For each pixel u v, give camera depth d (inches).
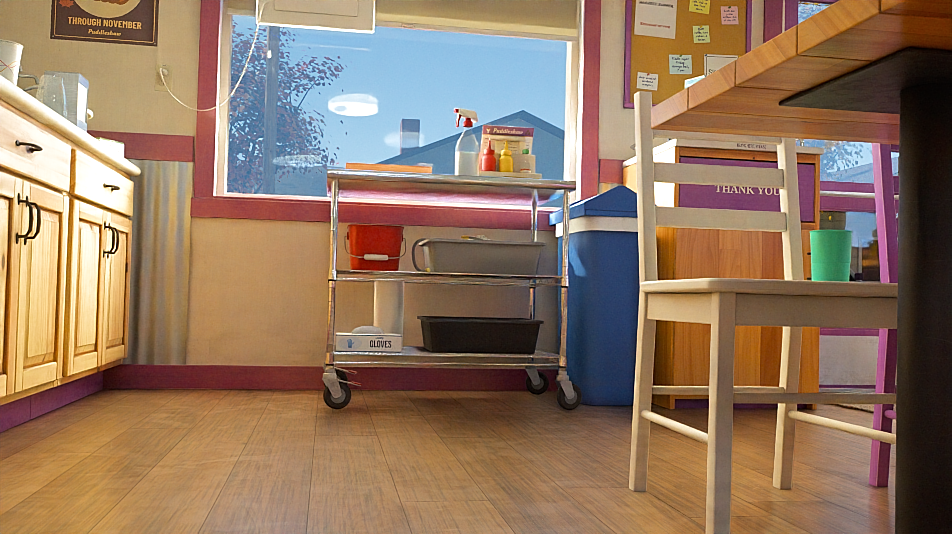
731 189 130.54
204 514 60.96
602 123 151.88
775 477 75.11
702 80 48.96
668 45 153.80
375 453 86.11
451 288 146.49
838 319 58.39
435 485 72.23
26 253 88.20
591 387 129.26
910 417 42.44
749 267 129.82
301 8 141.27
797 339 73.59
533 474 77.80
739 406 131.54
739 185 74.43
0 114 80.17
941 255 41.92
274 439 92.79
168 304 138.23
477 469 79.41
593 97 150.97
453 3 148.42
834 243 61.37
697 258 128.40
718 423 56.30
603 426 108.64
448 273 120.92
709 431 57.16
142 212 137.64
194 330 139.02
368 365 143.74
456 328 124.89
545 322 149.22
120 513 60.65
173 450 84.94
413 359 145.08
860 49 37.94
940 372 41.75
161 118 138.91
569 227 136.33
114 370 136.23
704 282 57.49
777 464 74.85
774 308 57.59
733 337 56.72
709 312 59.36
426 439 95.32
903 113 43.59
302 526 58.48
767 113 51.08
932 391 41.83
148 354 137.64
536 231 143.76
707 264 128.66
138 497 65.43
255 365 140.56
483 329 125.59
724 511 56.12
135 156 137.40
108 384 136.03
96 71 137.35
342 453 85.65
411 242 145.49
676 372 127.40
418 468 79.17
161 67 138.91
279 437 94.15
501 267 126.62
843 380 162.82
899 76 41.33
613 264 129.32
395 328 131.54
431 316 137.27
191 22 140.08
